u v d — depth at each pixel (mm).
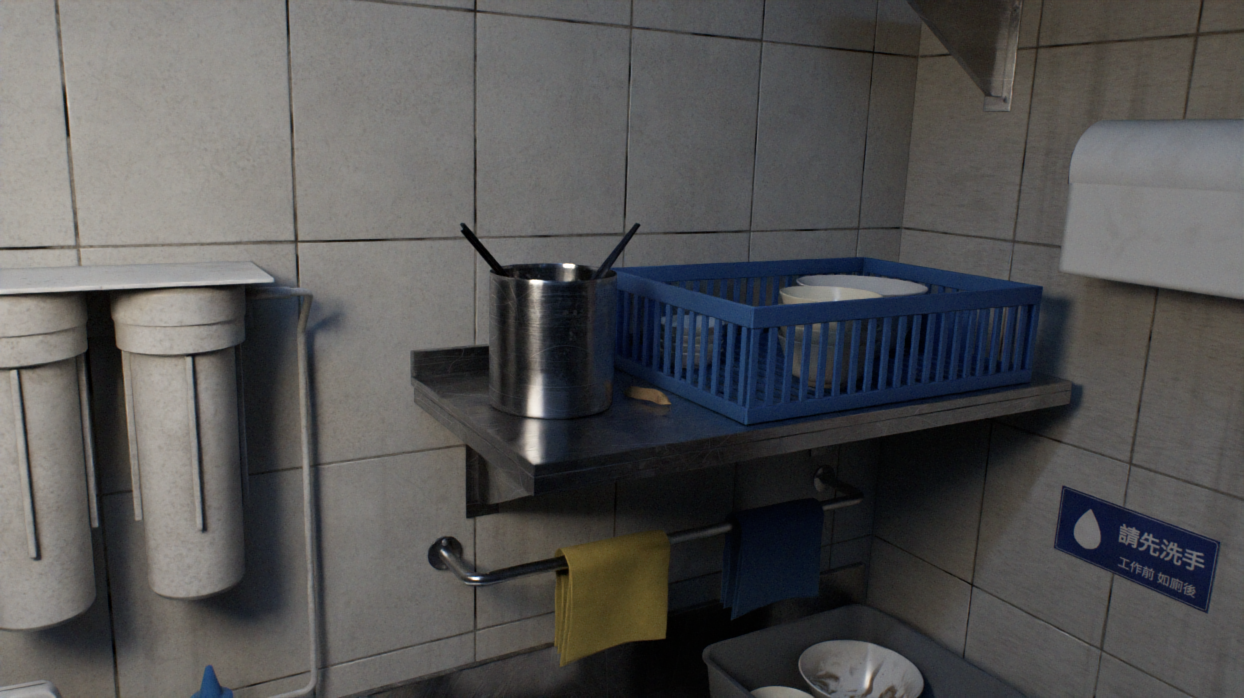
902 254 1441
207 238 951
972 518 1365
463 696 1198
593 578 1140
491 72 1065
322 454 1055
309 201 993
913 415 1032
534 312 908
